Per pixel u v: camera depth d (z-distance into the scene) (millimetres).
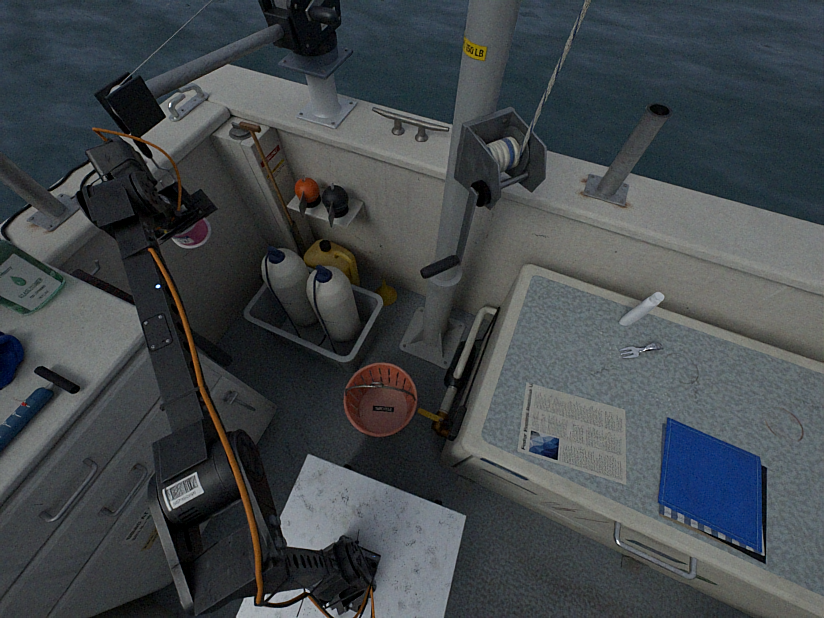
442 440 1370
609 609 1121
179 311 388
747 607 979
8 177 784
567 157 1014
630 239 950
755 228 882
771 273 830
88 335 663
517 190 950
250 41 760
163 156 1017
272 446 1360
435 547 739
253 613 687
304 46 866
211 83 1202
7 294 631
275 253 1141
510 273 1282
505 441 785
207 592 292
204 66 683
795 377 857
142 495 822
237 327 1610
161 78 625
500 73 565
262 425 1274
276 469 1320
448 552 734
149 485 315
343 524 759
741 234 873
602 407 821
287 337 1303
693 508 717
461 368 1326
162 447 328
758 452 773
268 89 1184
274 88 1187
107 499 728
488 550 1197
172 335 382
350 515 767
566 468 758
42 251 848
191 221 639
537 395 835
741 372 863
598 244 1009
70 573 710
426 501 780
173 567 293
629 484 743
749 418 809
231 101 1150
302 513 769
